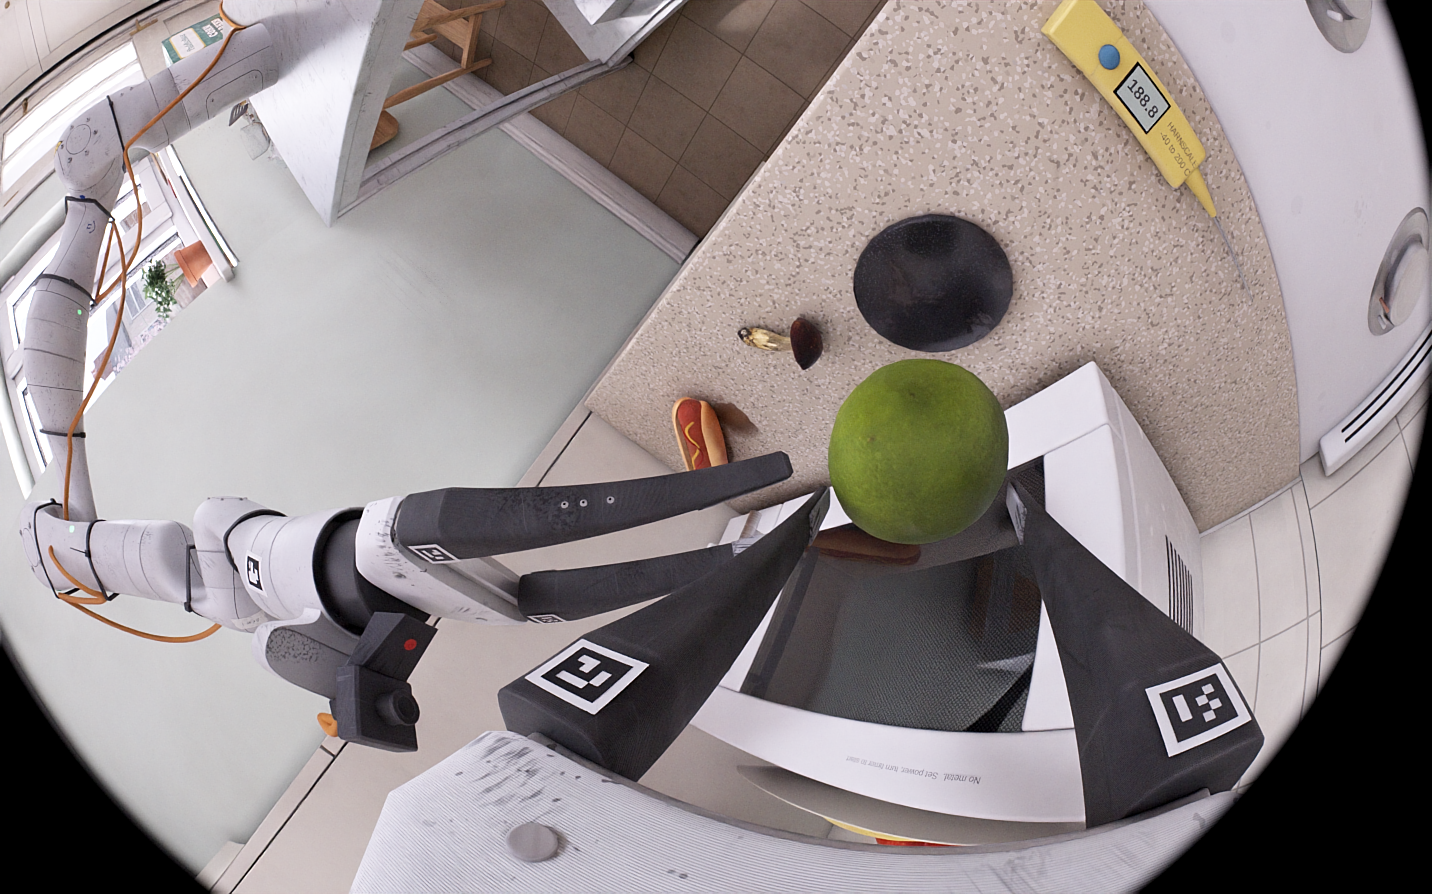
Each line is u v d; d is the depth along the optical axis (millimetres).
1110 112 136
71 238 180
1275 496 121
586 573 181
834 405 334
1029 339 222
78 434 150
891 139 203
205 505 175
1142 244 155
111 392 442
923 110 187
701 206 1406
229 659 349
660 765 306
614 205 1407
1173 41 102
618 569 179
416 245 1046
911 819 113
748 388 368
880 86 191
